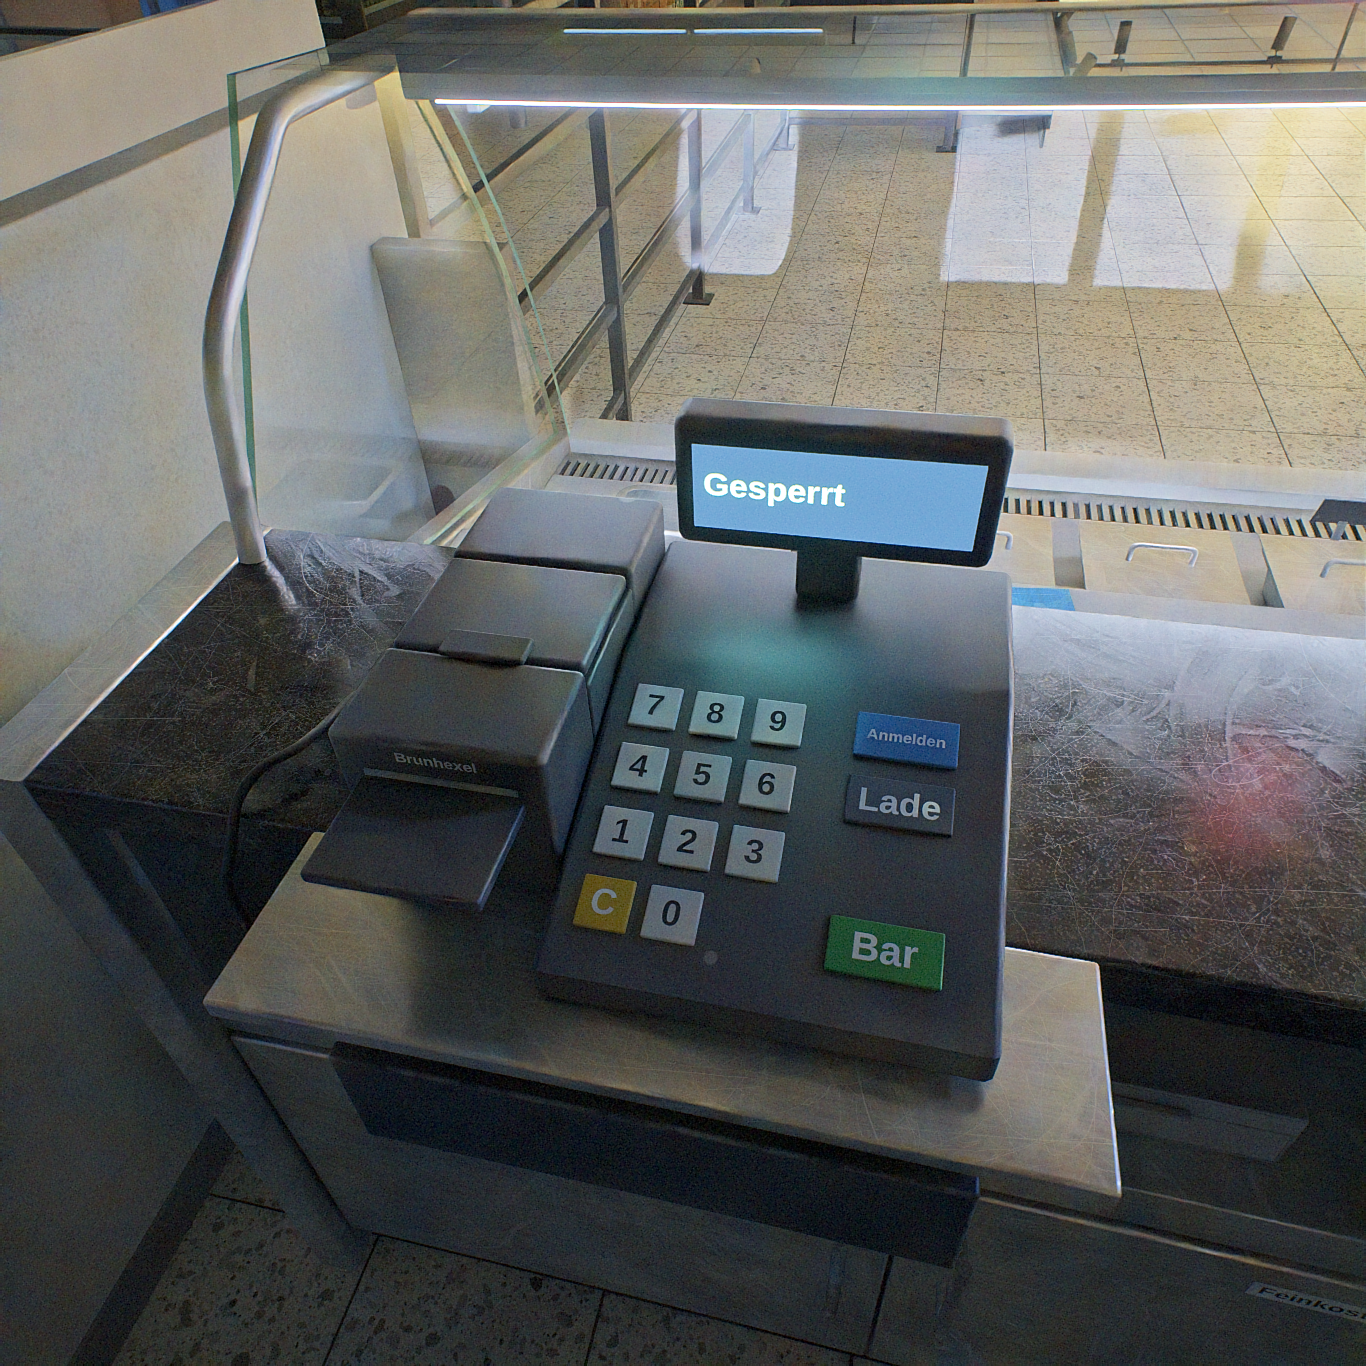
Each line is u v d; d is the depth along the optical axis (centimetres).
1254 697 67.4
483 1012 51.9
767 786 54.1
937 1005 47.4
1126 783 62.1
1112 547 124.0
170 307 107.9
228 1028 91.5
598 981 49.6
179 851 80.0
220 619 78.2
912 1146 46.1
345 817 50.6
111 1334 119.1
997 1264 85.3
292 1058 90.9
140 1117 119.4
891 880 50.9
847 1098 47.8
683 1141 53.0
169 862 79.0
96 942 79.2
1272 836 58.6
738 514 59.8
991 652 58.8
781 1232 91.7
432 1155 98.9
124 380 102.9
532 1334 120.0
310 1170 109.5
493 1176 98.9
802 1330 107.3
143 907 78.6
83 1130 110.8
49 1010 103.8
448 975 53.6
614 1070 49.3
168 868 79.0
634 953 50.1
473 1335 120.2
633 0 637.2
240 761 66.4
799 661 58.8
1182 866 57.2
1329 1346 80.4
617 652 59.9
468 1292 123.6
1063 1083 48.0
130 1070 116.6
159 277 106.0
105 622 104.2
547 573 60.8
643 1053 49.9
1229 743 64.3
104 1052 112.2
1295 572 118.7
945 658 58.6
